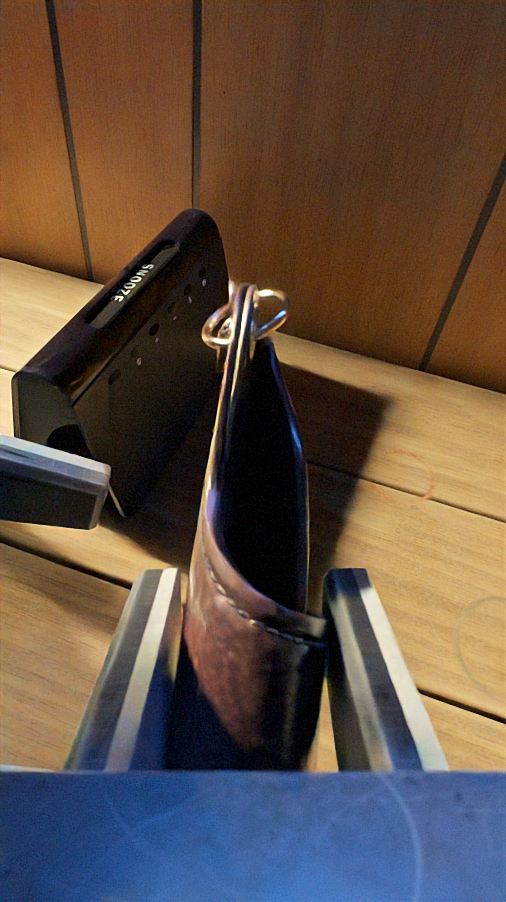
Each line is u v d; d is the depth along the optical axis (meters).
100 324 0.304
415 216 0.384
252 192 0.410
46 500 0.145
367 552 0.352
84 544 0.341
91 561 0.335
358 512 0.371
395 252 0.407
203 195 0.424
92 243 0.489
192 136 0.394
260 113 0.369
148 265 0.345
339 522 0.365
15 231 0.507
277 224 0.421
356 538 0.358
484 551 0.359
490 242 0.380
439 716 0.293
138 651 0.092
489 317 0.419
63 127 0.421
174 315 0.356
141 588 0.112
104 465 0.148
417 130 0.347
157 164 0.418
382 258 0.414
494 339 0.431
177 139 0.399
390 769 0.070
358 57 0.329
